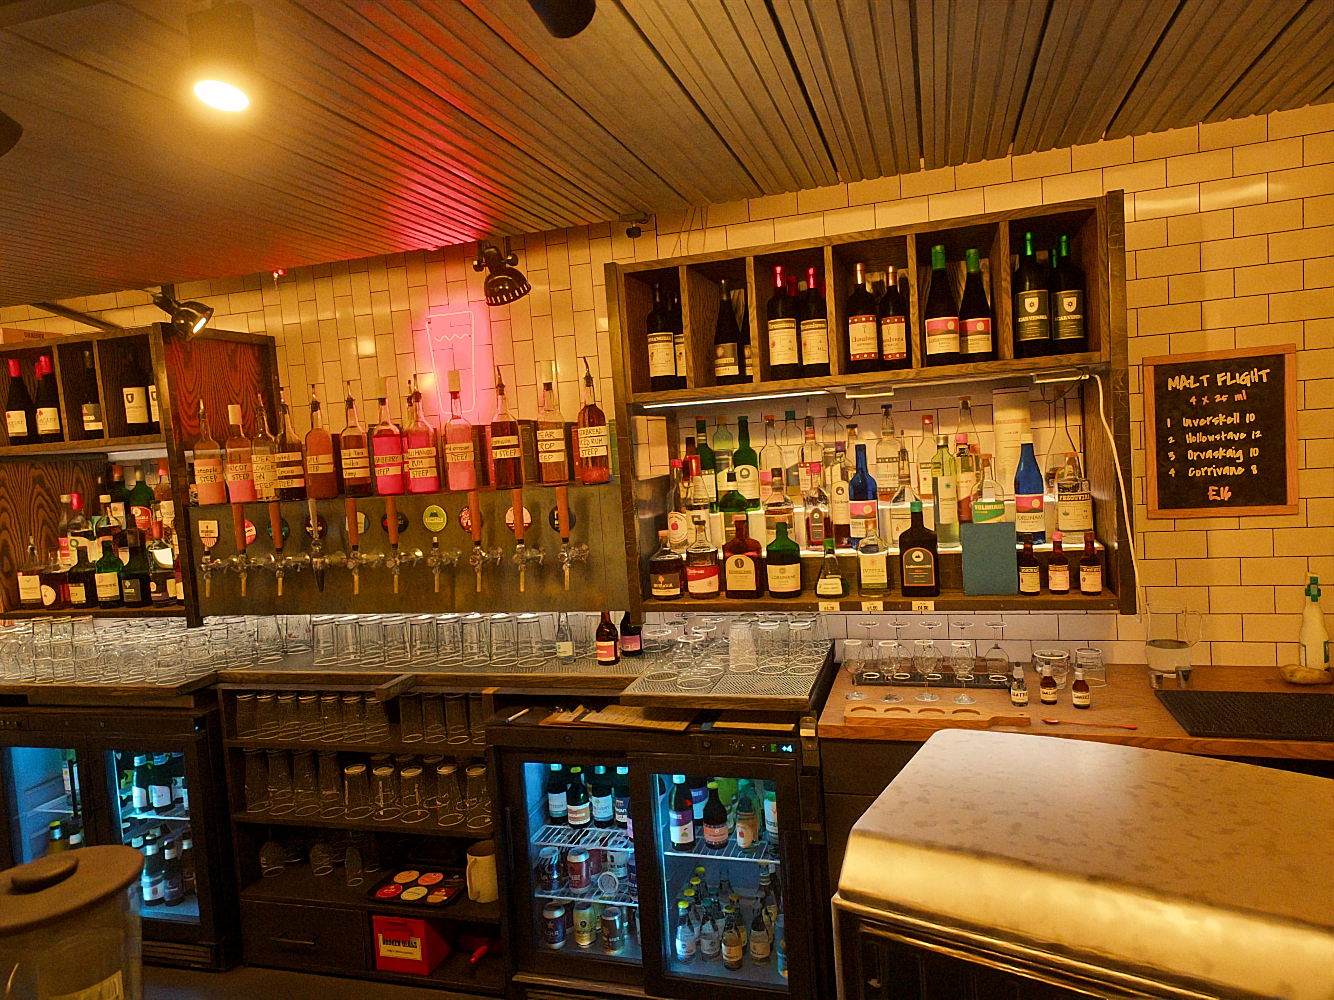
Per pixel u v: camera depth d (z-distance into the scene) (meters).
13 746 3.009
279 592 2.606
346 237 2.266
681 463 2.576
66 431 2.923
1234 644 2.393
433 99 1.424
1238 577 2.376
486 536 2.515
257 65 1.269
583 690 2.485
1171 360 2.362
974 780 1.628
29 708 3.012
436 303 3.022
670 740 2.293
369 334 3.112
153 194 1.822
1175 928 1.190
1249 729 1.895
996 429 2.416
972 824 1.455
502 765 2.492
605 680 2.477
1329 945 1.114
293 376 3.224
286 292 3.199
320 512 2.677
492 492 2.496
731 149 1.829
